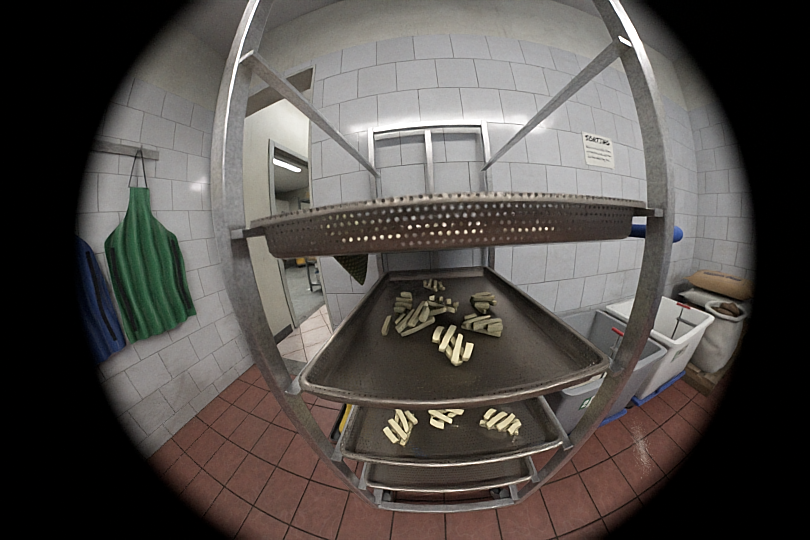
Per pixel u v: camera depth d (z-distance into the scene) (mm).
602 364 146
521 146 663
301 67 630
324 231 140
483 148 631
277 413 679
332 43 598
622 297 750
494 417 278
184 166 584
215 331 786
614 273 729
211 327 763
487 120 653
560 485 284
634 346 122
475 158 692
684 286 680
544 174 678
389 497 324
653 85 63
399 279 732
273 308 1384
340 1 517
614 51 75
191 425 389
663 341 341
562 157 652
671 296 710
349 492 365
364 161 491
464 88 629
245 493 233
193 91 483
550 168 669
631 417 387
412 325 329
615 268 724
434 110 661
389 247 142
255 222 132
